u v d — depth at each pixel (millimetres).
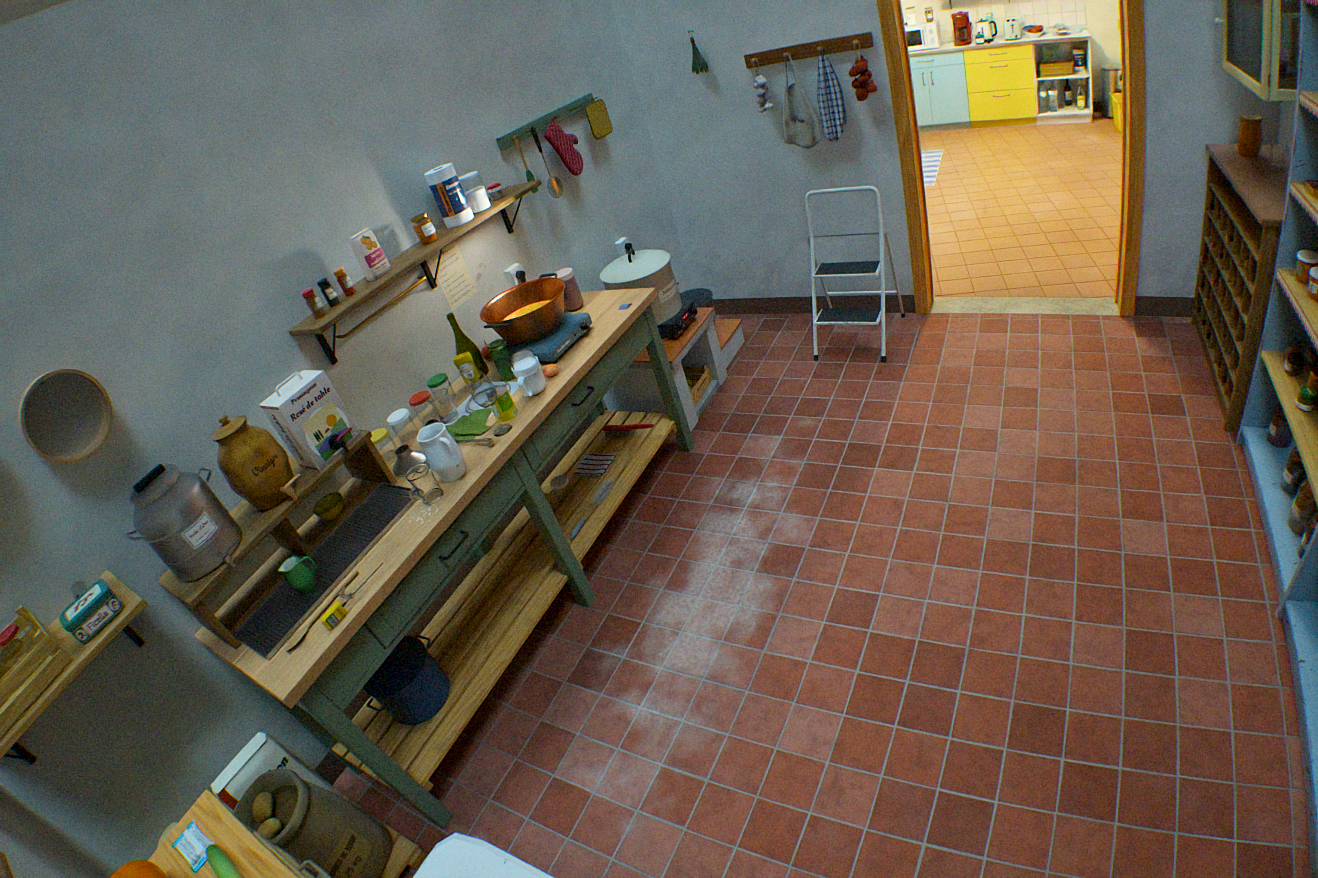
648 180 3830
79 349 1452
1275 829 1209
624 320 2663
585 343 2584
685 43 3360
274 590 1823
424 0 2331
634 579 2674
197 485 1580
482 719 2289
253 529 1724
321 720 1576
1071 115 5926
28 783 1281
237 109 1770
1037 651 1901
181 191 1658
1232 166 2193
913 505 2568
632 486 3176
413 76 2340
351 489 2178
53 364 1394
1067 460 2498
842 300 3928
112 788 1491
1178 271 2878
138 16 1449
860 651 2112
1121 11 2427
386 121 2262
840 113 3168
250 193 1850
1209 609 1778
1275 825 1217
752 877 1613
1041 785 1569
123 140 1487
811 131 3295
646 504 3039
